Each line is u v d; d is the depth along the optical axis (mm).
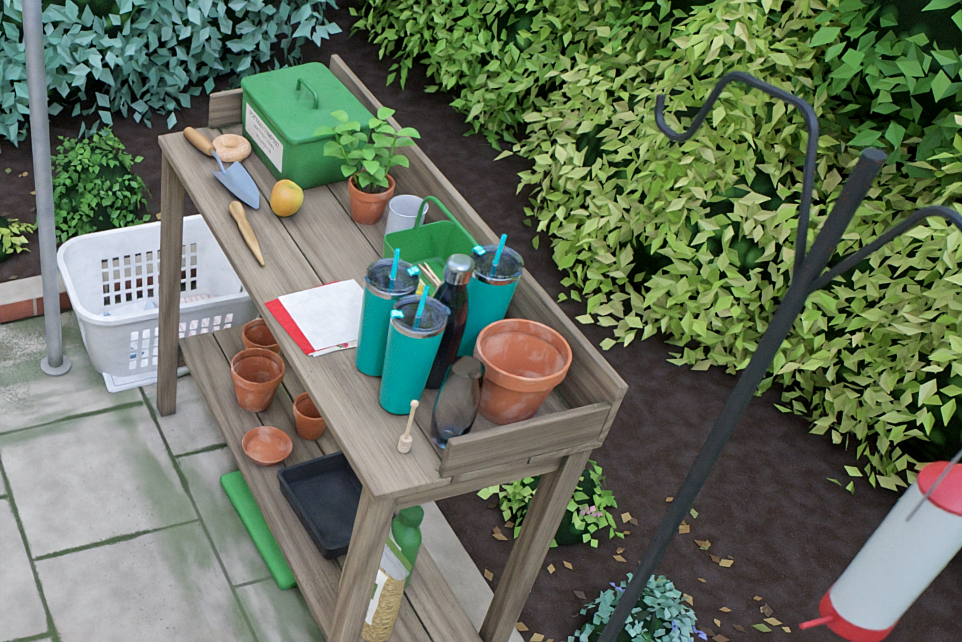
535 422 1810
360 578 2009
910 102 2557
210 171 2447
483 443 1803
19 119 3689
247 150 2460
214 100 2504
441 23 3773
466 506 2831
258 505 2625
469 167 3803
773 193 2908
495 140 3853
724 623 2578
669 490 2843
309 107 2352
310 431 2709
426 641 2351
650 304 3179
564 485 1973
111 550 2840
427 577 2458
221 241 2285
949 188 2319
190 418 3137
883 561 1110
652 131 2779
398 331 1807
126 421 3138
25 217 3700
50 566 2813
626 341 3126
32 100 2651
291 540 2538
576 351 1888
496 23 3542
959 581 2632
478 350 1852
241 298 3058
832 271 1124
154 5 3572
